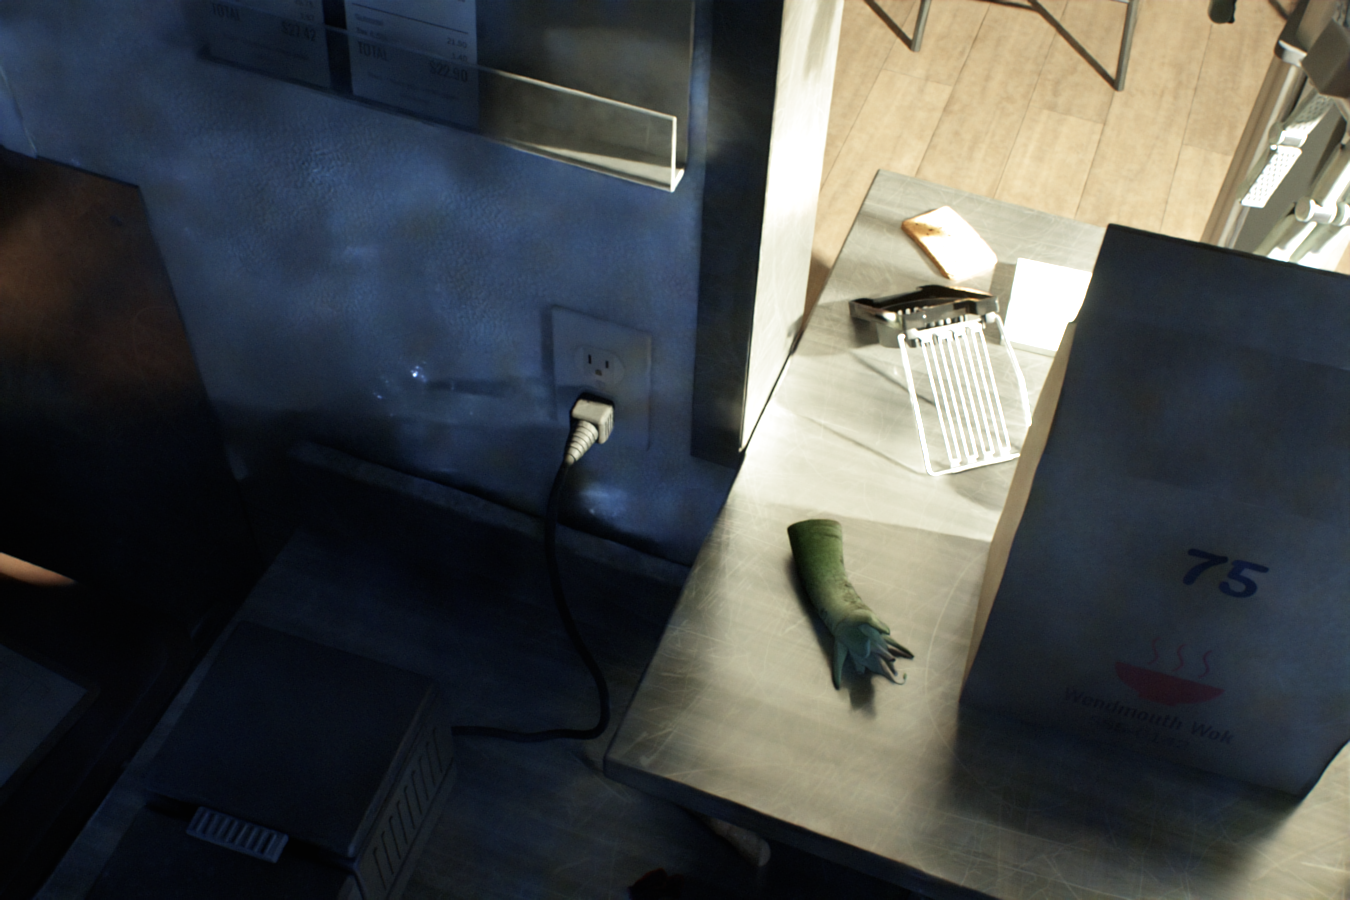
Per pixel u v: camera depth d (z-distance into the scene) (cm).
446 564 115.5
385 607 113.4
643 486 104.3
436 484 111.2
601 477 105.4
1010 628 78.1
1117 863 78.6
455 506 109.9
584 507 108.9
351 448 114.8
